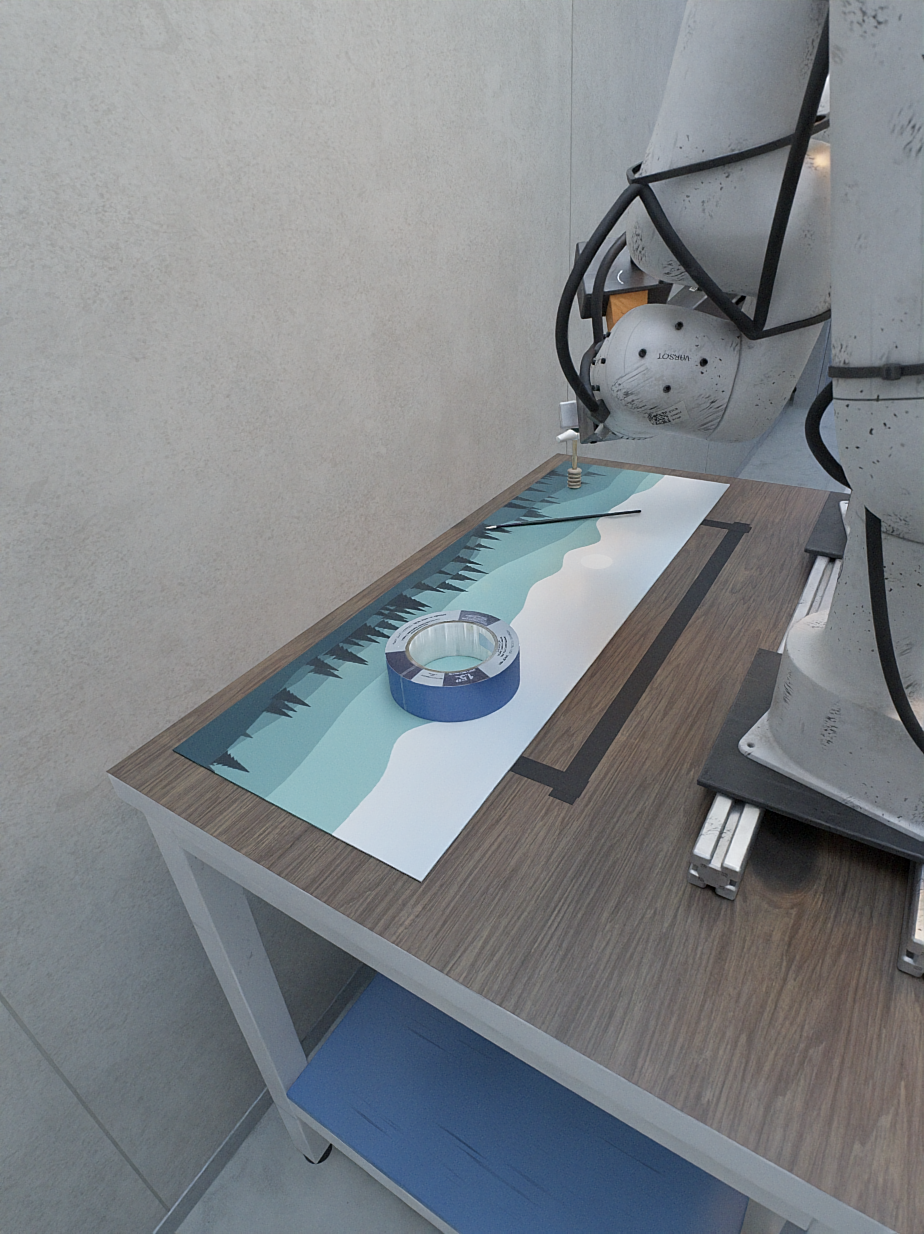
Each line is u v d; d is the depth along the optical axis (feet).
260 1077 3.232
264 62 2.000
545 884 1.469
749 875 1.450
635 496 3.190
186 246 1.939
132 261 1.819
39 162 1.574
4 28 1.448
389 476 2.990
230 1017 2.934
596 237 1.217
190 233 1.939
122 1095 2.498
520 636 2.270
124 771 1.857
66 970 2.168
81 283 1.722
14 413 1.664
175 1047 2.683
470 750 1.827
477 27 2.767
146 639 2.141
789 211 1.038
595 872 1.486
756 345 1.351
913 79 0.720
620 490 3.262
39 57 1.518
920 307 0.806
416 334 2.914
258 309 2.202
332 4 2.149
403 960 1.386
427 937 1.382
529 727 1.888
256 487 2.373
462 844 1.575
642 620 2.313
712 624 2.264
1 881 1.915
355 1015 2.951
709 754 1.598
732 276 1.270
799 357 1.330
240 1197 3.032
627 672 2.077
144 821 2.299
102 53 1.627
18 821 1.918
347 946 1.598
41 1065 2.166
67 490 1.821
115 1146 2.523
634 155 4.344
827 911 1.365
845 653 1.404
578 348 4.309
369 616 2.443
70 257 1.685
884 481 0.938
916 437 0.875
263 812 1.699
